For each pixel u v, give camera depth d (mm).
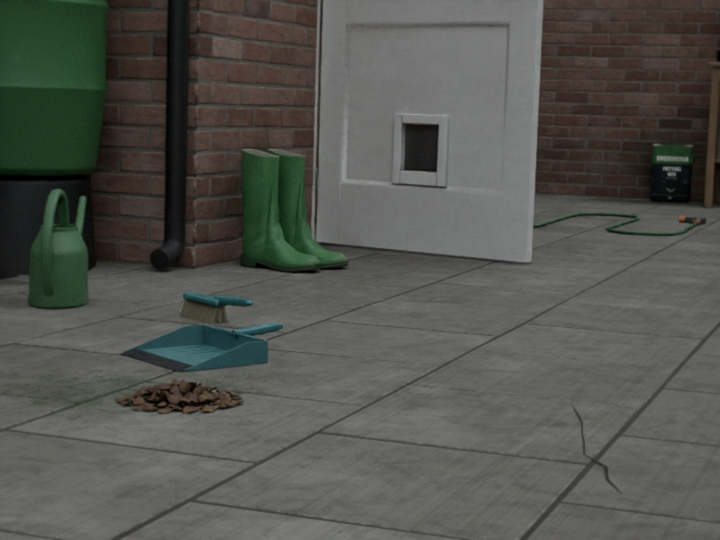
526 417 2514
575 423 2478
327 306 3832
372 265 4850
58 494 1939
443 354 3136
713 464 2222
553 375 2923
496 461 2199
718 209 8341
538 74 4960
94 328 3342
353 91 5402
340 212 5462
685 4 8921
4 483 1986
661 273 4869
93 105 4356
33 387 2636
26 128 4226
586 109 9209
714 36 8877
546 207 8029
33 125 4229
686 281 4662
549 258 5260
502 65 5025
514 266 4952
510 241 5044
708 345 3374
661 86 9024
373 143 5368
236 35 4746
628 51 9077
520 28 4955
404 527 1835
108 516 1843
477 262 5043
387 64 5304
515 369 2978
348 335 3359
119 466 2099
